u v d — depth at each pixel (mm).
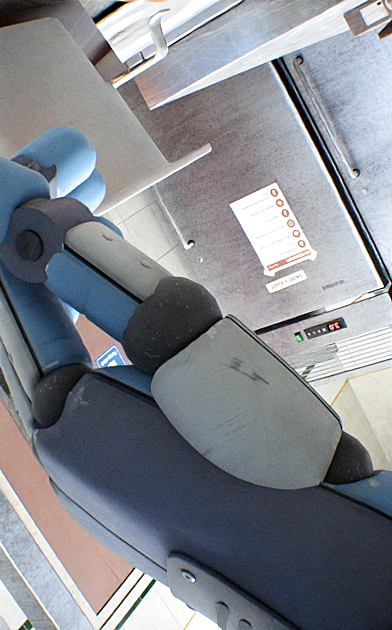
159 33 524
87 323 2704
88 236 141
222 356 134
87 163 184
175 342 135
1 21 332
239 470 130
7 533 957
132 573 2509
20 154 178
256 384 132
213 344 134
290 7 596
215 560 131
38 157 176
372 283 2775
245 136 2765
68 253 140
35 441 145
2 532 952
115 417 136
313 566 124
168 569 140
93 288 139
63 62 352
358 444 139
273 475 129
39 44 344
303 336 2999
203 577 133
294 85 2676
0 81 317
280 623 126
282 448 129
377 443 4103
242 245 2957
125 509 136
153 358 137
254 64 826
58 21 362
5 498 972
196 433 132
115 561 2475
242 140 2777
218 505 129
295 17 598
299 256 2864
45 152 177
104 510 142
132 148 366
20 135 314
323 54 2512
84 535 2411
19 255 143
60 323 151
